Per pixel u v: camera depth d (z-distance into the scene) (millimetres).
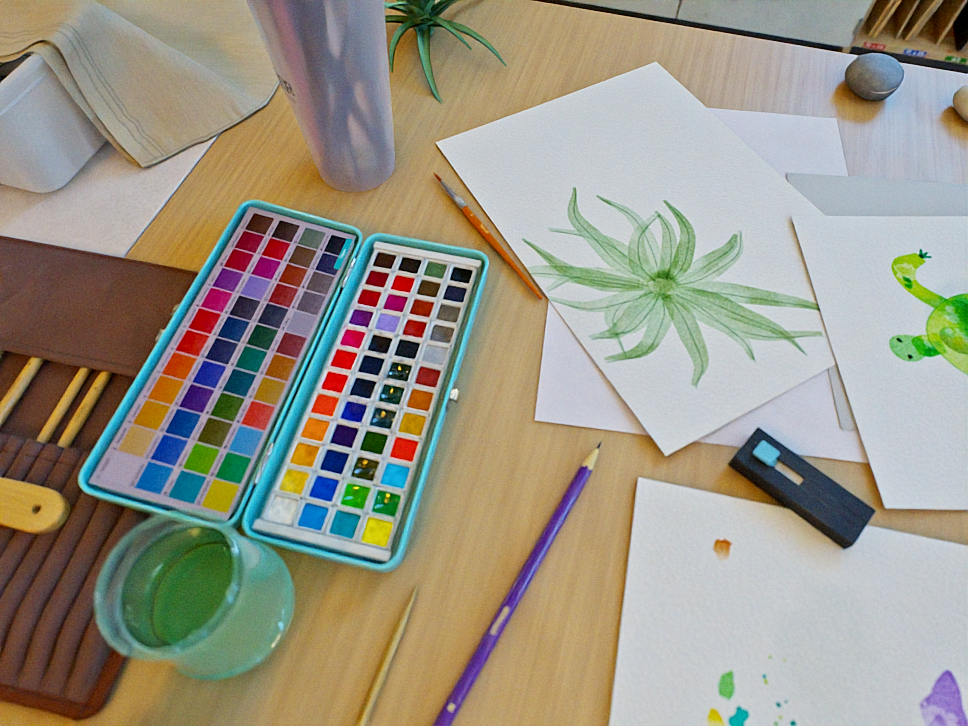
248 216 414
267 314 381
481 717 290
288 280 395
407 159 479
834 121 498
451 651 304
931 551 323
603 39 556
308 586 320
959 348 387
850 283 412
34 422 367
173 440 337
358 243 413
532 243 434
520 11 579
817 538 328
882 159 477
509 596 311
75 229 445
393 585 320
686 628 306
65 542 320
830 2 1519
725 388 375
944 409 367
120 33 450
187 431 340
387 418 358
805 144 484
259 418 349
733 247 430
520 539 332
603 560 326
